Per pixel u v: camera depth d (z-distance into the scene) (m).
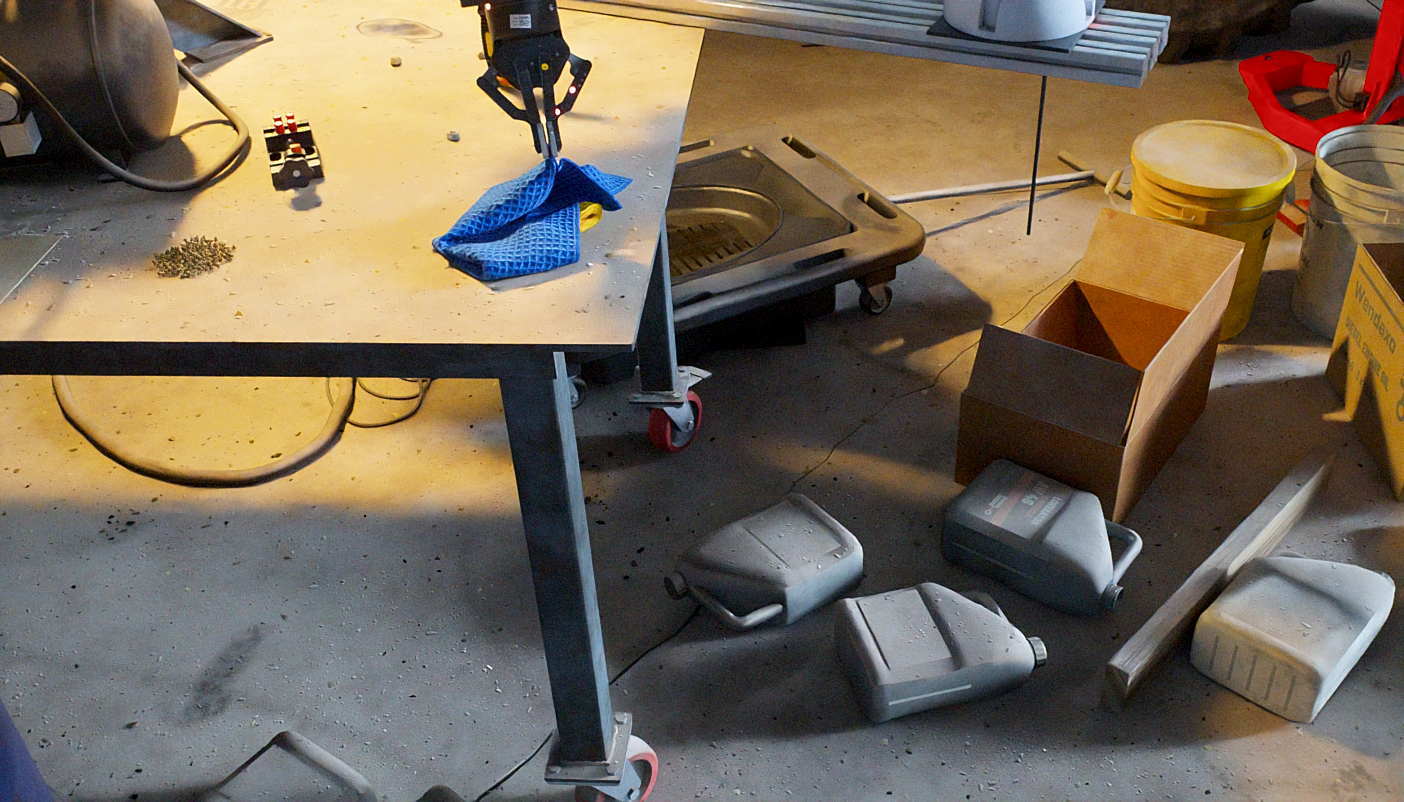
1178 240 2.584
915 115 3.806
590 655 1.677
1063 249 3.173
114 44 1.541
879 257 2.769
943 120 3.771
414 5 2.108
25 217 1.581
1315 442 2.556
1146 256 2.609
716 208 3.090
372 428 2.710
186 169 1.667
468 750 2.041
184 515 2.514
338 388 2.828
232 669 2.195
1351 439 2.559
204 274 1.456
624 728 1.842
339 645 2.229
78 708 2.139
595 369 2.696
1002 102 3.851
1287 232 3.194
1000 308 2.978
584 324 1.346
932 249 3.199
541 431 1.472
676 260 2.921
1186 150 2.744
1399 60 3.437
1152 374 2.193
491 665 2.179
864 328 2.935
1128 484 2.335
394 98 1.819
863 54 4.179
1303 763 1.961
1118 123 3.708
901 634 2.059
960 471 2.479
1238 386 2.709
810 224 2.905
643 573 2.337
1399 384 2.395
